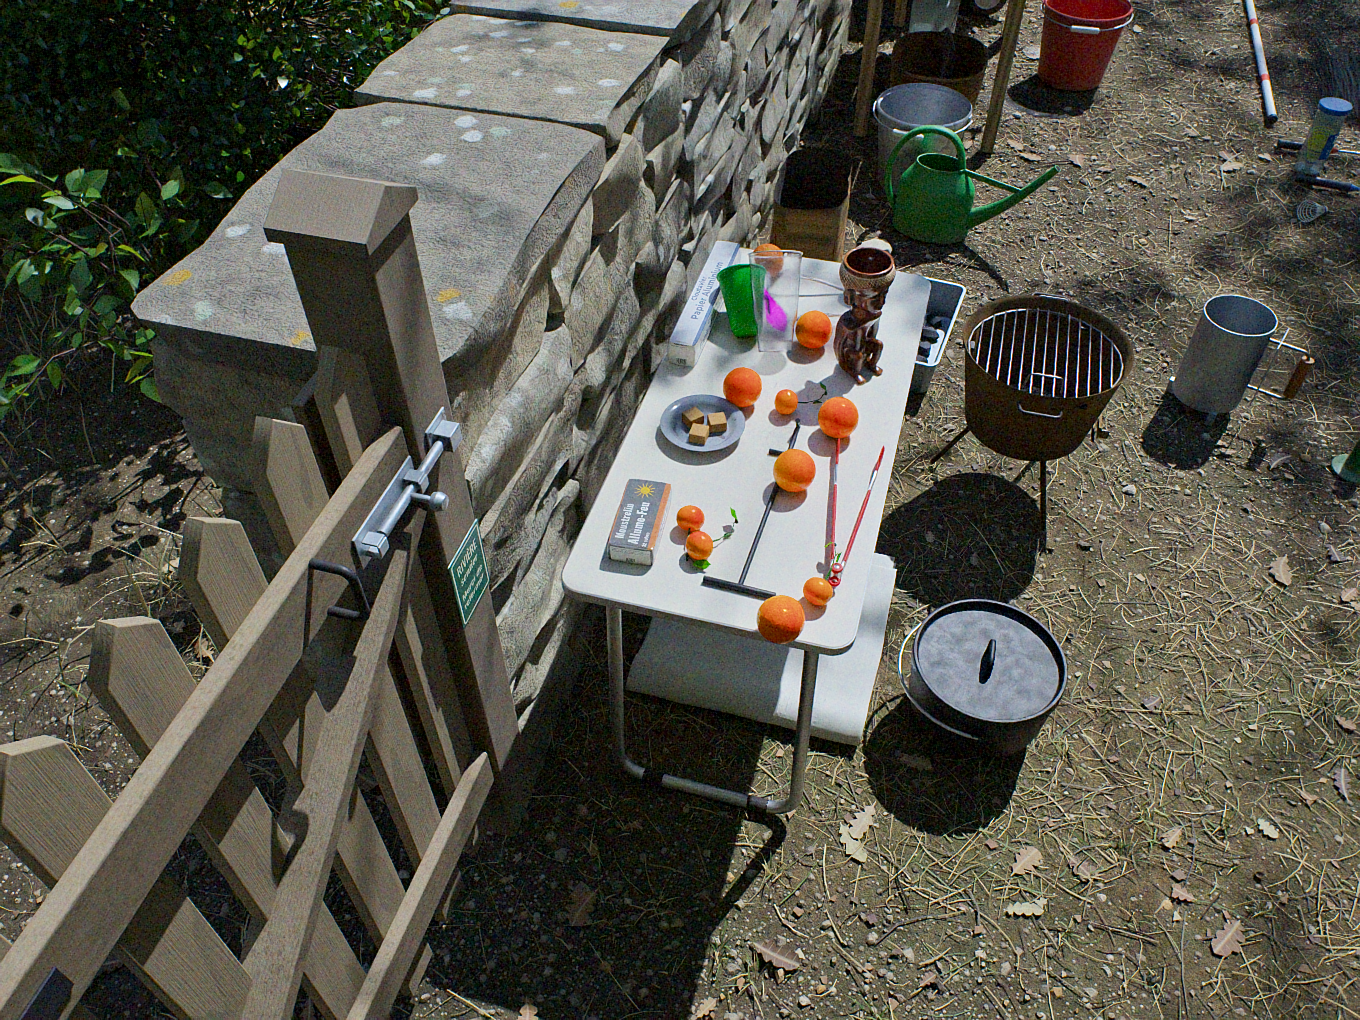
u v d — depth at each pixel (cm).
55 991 75.6
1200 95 362.2
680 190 208.5
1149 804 181.6
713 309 180.2
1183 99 359.0
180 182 226.8
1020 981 161.7
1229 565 217.5
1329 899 170.1
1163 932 166.6
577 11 185.1
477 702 149.6
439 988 161.9
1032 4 415.6
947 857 175.4
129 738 83.8
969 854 175.7
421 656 132.2
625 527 146.5
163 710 85.1
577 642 198.3
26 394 210.0
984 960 164.1
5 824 71.3
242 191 249.2
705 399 167.3
